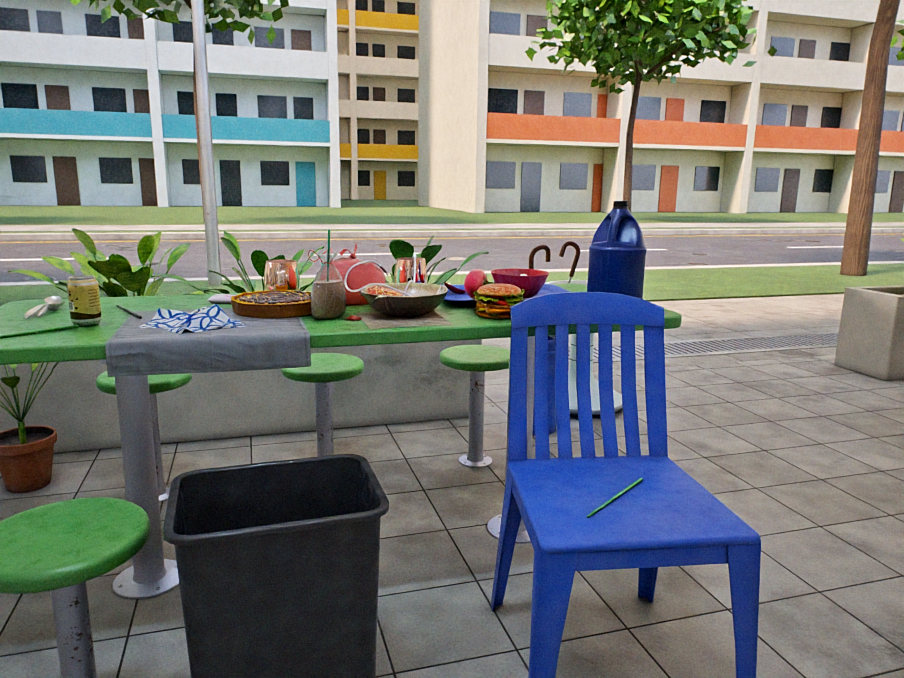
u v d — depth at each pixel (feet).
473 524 7.275
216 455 9.026
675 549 4.194
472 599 5.955
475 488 8.141
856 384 12.725
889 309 12.812
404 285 6.199
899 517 7.554
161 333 5.007
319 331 5.158
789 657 5.268
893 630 5.608
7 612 5.693
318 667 4.238
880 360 13.049
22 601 5.844
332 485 4.898
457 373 10.410
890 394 12.126
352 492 4.926
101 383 7.187
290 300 5.741
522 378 5.365
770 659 5.243
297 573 4.027
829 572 6.448
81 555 3.861
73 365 8.845
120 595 5.932
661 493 4.799
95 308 5.227
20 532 4.113
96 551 3.904
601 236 6.150
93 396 8.996
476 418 8.736
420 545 6.837
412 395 10.277
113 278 8.997
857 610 5.870
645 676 5.043
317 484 4.861
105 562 3.852
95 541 4.019
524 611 5.796
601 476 5.069
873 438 9.957
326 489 4.889
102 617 5.644
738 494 8.072
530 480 4.984
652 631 5.556
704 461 9.037
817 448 9.543
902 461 9.123
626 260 5.960
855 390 12.342
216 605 3.917
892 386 12.625
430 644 5.364
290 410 9.792
